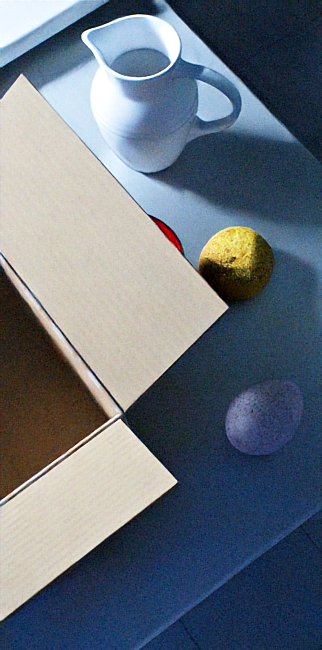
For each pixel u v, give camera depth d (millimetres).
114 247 545
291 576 1439
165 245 528
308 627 1404
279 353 700
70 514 480
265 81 1890
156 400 686
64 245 563
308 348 701
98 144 795
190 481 657
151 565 631
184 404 684
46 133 574
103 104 691
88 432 670
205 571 628
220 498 650
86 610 619
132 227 539
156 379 526
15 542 481
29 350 701
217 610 1420
